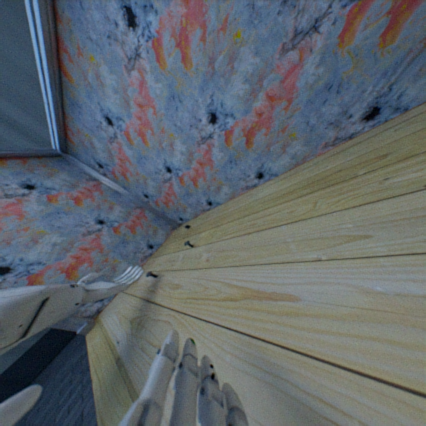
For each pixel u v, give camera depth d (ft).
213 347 0.535
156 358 0.254
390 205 0.567
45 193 2.005
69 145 2.341
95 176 2.697
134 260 2.372
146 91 1.459
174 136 1.772
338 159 1.188
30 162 2.087
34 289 0.628
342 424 0.267
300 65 1.076
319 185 1.031
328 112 1.248
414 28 0.856
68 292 0.714
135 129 1.826
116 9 1.079
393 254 0.431
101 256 2.062
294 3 0.886
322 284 0.483
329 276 0.491
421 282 0.351
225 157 1.829
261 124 1.443
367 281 0.417
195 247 1.568
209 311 0.692
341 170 1.015
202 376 0.273
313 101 1.216
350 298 0.409
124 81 1.437
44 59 1.372
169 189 2.610
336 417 0.276
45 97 1.677
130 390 0.601
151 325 0.887
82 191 2.397
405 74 0.994
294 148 1.545
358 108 1.183
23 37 1.737
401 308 0.337
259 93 1.259
